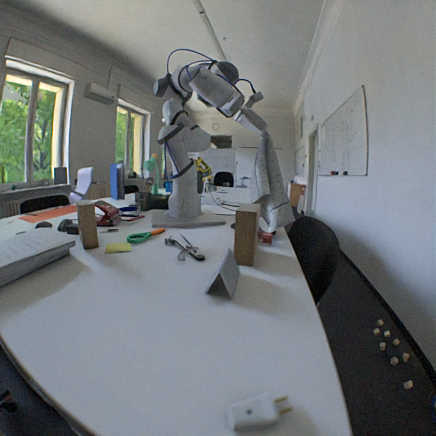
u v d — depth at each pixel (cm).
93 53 283.6
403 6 44.4
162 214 89.9
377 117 133.7
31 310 20.0
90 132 340.2
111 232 63.8
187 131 79.1
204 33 278.6
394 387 44.8
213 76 52.1
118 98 401.7
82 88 293.3
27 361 11.8
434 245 65.4
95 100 333.6
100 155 378.8
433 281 60.9
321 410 10.4
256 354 19.1
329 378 13.8
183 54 351.8
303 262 54.8
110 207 75.2
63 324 19.8
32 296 23.2
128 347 19.0
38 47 165.1
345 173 218.8
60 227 65.4
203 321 25.2
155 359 17.9
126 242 55.1
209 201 133.9
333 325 107.3
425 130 70.5
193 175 83.9
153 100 549.1
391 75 94.9
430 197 71.8
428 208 73.8
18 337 14.2
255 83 489.8
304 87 446.0
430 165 70.2
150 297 30.1
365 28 107.7
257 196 63.3
